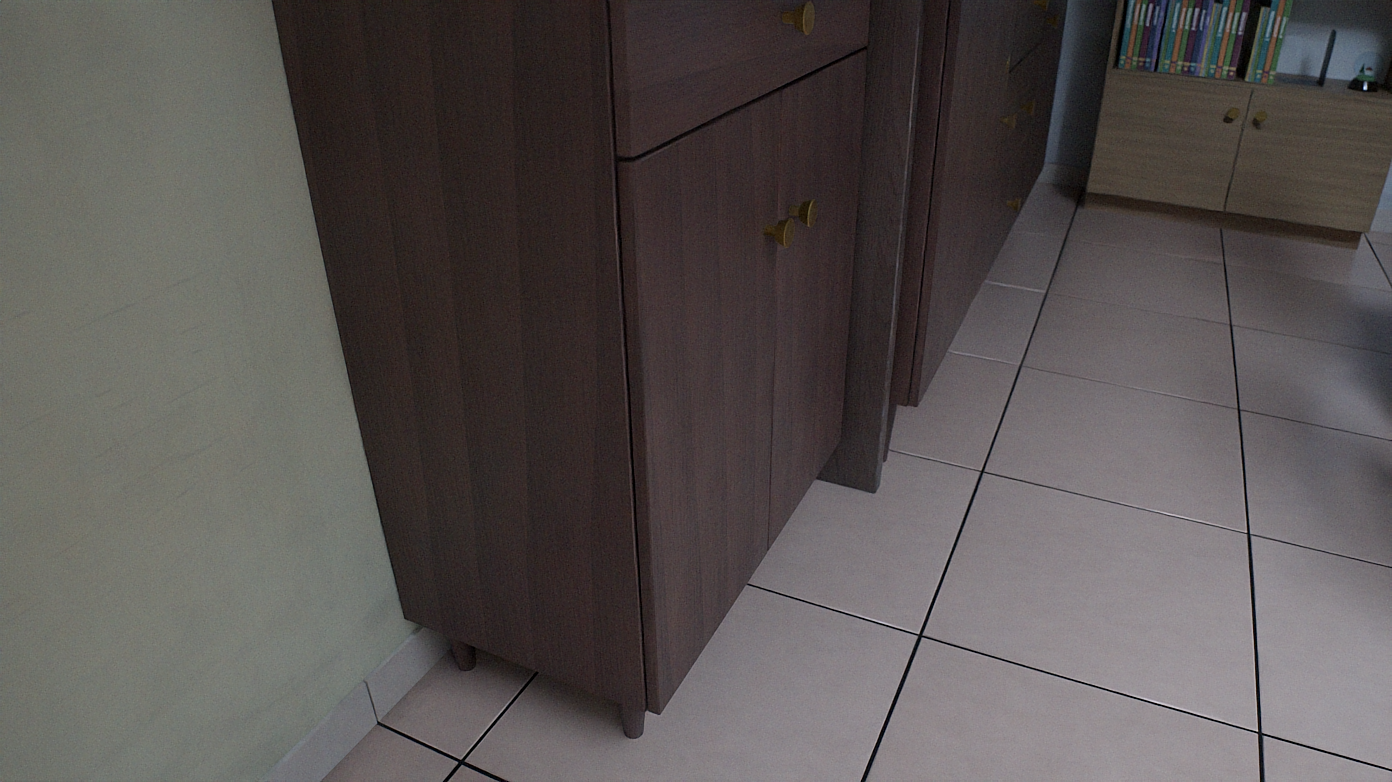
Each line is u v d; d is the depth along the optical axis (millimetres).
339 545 990
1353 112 2319
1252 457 1587
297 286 864
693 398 883
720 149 820
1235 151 2496
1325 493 1487
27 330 639
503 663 1187
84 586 720
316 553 960
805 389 1222
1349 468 1551
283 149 814
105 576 736
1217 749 1042
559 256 753
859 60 1143
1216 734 1062
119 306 702
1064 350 1960
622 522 864
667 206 750
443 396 894
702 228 820
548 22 659
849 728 1089
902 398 1472
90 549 719
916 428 1686
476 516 958
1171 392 1795
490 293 805
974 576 1327
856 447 1480
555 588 954
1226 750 1040
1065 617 1247
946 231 1387
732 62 804
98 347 692
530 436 866
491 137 728
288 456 898
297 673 967
